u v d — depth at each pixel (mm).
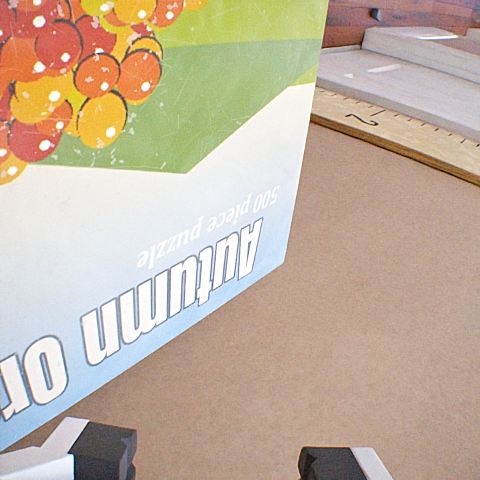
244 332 328
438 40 2148
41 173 124
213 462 239
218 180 194
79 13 111
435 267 417
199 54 154
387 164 615
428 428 266
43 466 64
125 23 125
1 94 104
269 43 182
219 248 217
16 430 154
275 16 178
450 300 377
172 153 165
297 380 295
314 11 198
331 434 261
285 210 255
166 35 139
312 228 455
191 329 326
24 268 132
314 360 311
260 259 255
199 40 151
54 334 153
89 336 168
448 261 428
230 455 244
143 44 134
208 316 339
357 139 684
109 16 119
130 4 123
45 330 149
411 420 271
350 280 390
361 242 442
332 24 1687
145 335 198
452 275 409
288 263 403
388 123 718
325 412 274
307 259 411
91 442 76
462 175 598
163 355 303
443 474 237
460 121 779
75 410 257
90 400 265
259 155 212
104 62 125
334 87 915
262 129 205
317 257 414
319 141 659
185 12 141
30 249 131
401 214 498
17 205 122
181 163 171
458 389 294
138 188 159
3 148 111
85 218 145
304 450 86
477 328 349
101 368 182
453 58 1723
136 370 289
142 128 149
